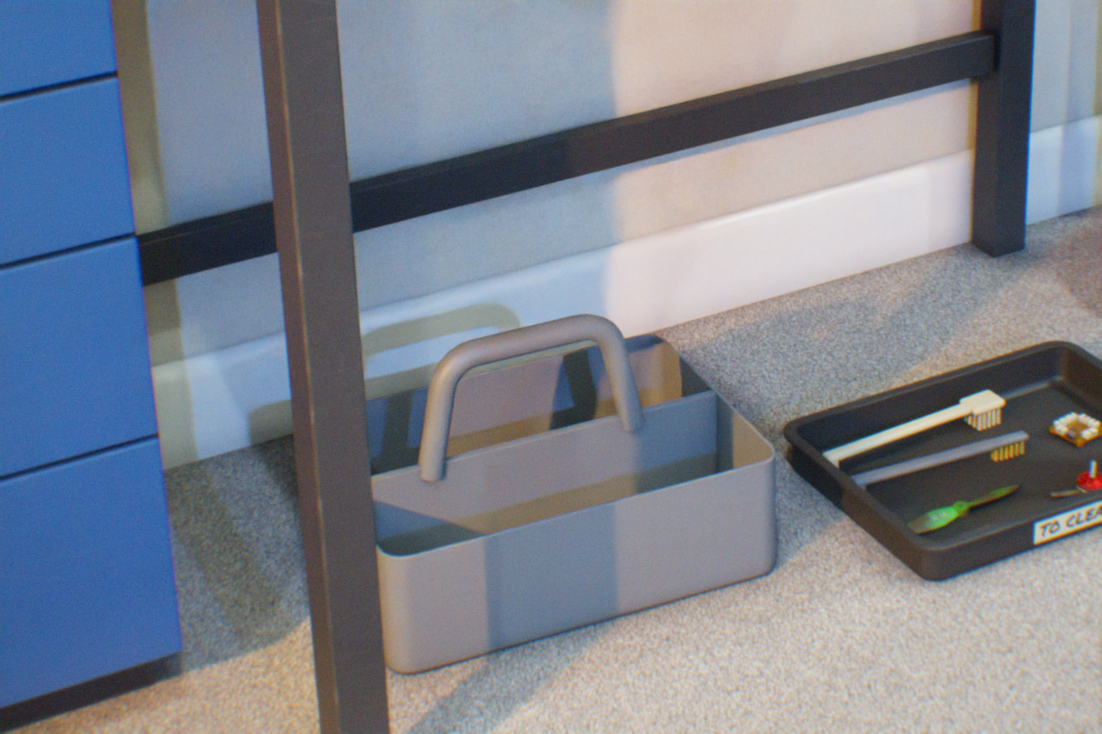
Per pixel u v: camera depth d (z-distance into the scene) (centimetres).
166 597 194.2
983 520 221.5
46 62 174.0
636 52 242.5
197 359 231.3
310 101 164.5
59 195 178.1
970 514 222.4
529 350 210.1
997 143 260.2
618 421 217.3
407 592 200.6
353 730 184.7
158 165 223.2
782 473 229.7
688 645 206.9
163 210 225.0
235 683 204.0
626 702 200.4
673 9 242.8
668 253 251.2
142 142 221.6
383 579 200.9
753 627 208.9
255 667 205.8
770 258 257.5
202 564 219.1
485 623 204.8
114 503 189.1
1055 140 270.2
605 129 238.1
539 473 216.0
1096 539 219.0
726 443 220.8
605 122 239.4
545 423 229.3
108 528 189.6
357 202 228.1
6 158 175.2
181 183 224.8
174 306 228.9
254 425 235.8
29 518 186.2
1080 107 271.8
